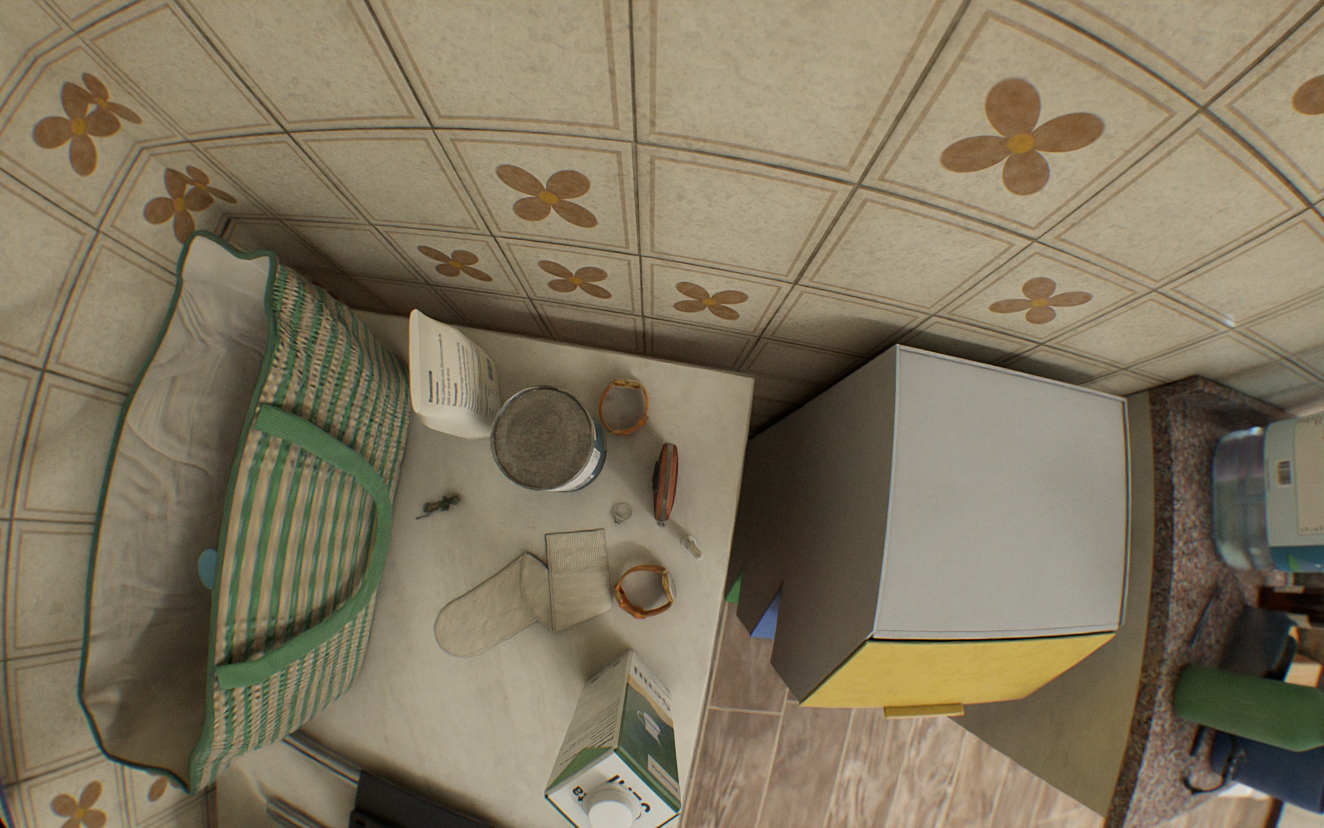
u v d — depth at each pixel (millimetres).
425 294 606
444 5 181
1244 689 230
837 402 557
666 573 468
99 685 202
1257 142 121
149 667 264
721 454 527
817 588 499
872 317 452
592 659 464
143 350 336
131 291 309
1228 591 345
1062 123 177
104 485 246
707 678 466
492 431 407
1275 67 84
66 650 217
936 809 1002
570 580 476
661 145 274
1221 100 117
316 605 348
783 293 442
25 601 182
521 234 412
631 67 217
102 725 184
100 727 180
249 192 367
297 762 398
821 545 518
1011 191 237
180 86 212
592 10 183
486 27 195
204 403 366
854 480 463
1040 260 291
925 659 374
